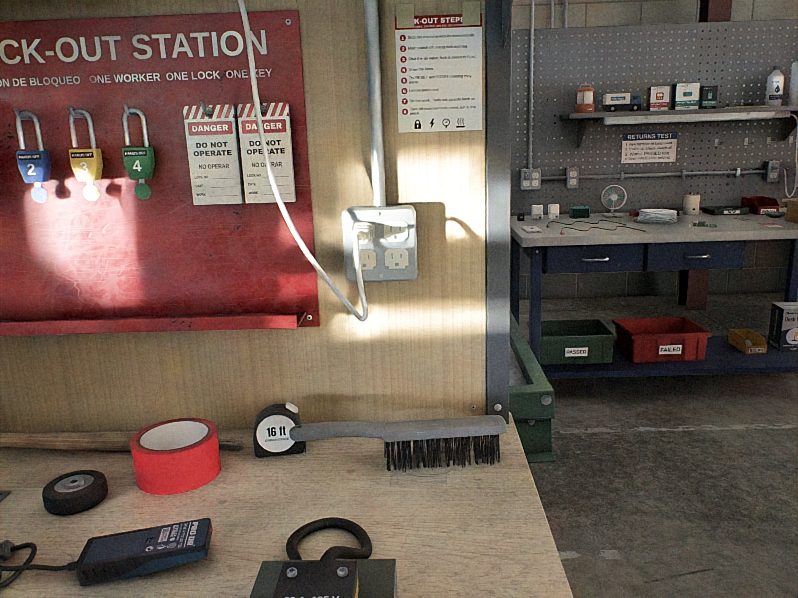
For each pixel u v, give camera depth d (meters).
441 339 1.011
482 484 0.867
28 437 0.984
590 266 2.898
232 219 0.967
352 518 0.800
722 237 2.824
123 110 0.931
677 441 2.893
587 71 3.335
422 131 0.933
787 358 3.287
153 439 0.933
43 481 0.914
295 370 1.029
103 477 0.863
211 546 0.754
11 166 0.954
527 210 3.517
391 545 0.745
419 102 0.924
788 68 3.313
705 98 3.226
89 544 0.717
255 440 0.950
